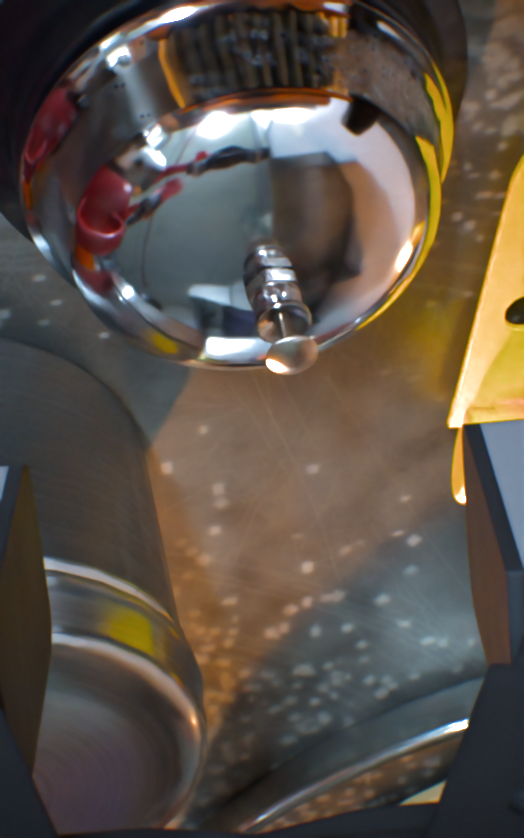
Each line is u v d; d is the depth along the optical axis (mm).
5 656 187
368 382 407
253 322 319
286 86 300
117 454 374
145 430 405
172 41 305
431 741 469
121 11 310
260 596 453
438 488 437
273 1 306
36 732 203
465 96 357
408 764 514
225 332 320
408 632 474
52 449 358
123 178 304
